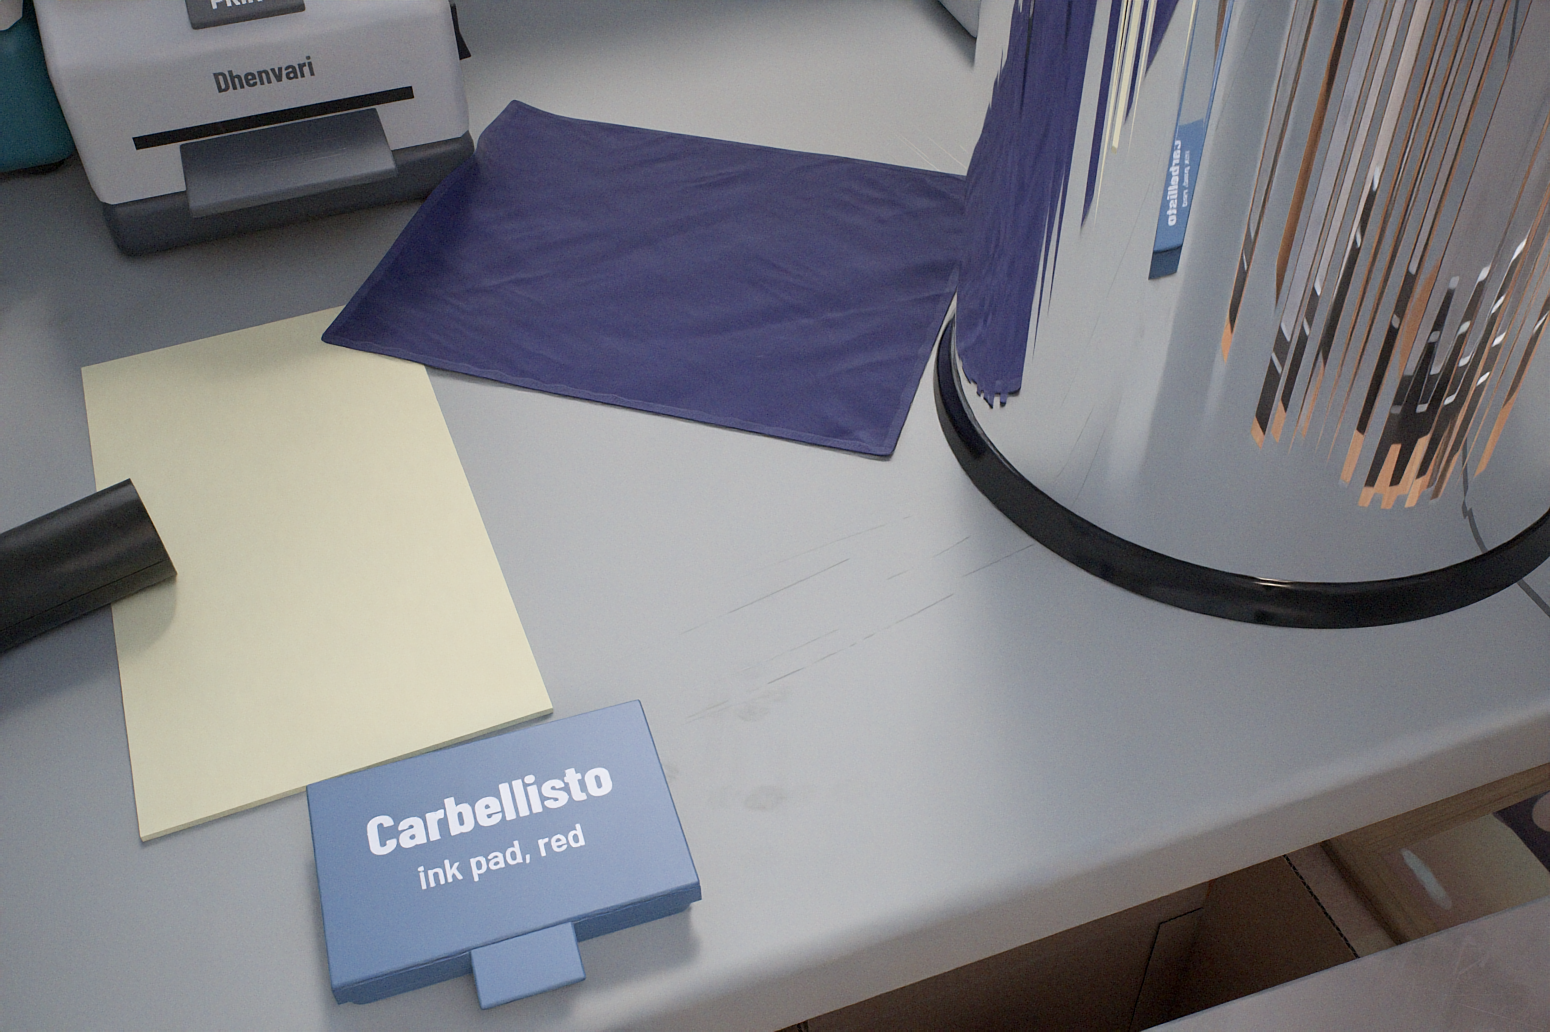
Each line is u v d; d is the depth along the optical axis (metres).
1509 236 0.407
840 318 0.626
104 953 0.430
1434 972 0.417
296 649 0.504
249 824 0.459
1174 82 0.404
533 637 0.509
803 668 0.498
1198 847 0.464
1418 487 0.471
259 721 0.483
